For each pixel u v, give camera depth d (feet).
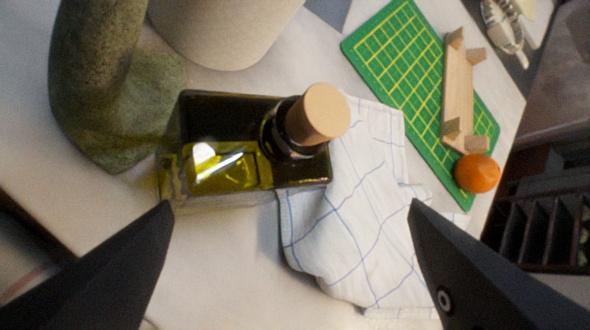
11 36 0.700
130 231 0.284
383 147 1.227
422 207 0.321
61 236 0.660
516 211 5.746
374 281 0.913
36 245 0.916
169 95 0.813
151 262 0.303
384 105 1.260
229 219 0.855
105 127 0.606
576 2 4.682
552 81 5.172
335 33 1.269
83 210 0.690
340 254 0.829
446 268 0.276
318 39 1.209
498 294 0.216
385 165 1.061
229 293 0.807
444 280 0.281
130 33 0.468
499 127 1.783
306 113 0.411
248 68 1.008
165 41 0.885
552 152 9.367
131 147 0.745
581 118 5.010
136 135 0.688
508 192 7.411
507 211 6.979
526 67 2.200
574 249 4.277
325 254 0.820
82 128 0.661
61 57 0.509
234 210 0.868
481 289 0.233
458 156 1.492
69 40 0.480
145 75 0.795
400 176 1.241
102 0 0.419
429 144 1.395
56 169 0.683
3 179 0.634
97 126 0.602
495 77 1.944
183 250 0.776
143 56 0.818
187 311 0.747
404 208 1.062
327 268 0.812
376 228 0.955
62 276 0.230
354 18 1.357
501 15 2.215
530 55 2.354
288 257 0.862
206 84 0.918
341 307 0.969
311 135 0.433
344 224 0.850
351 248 0.843
